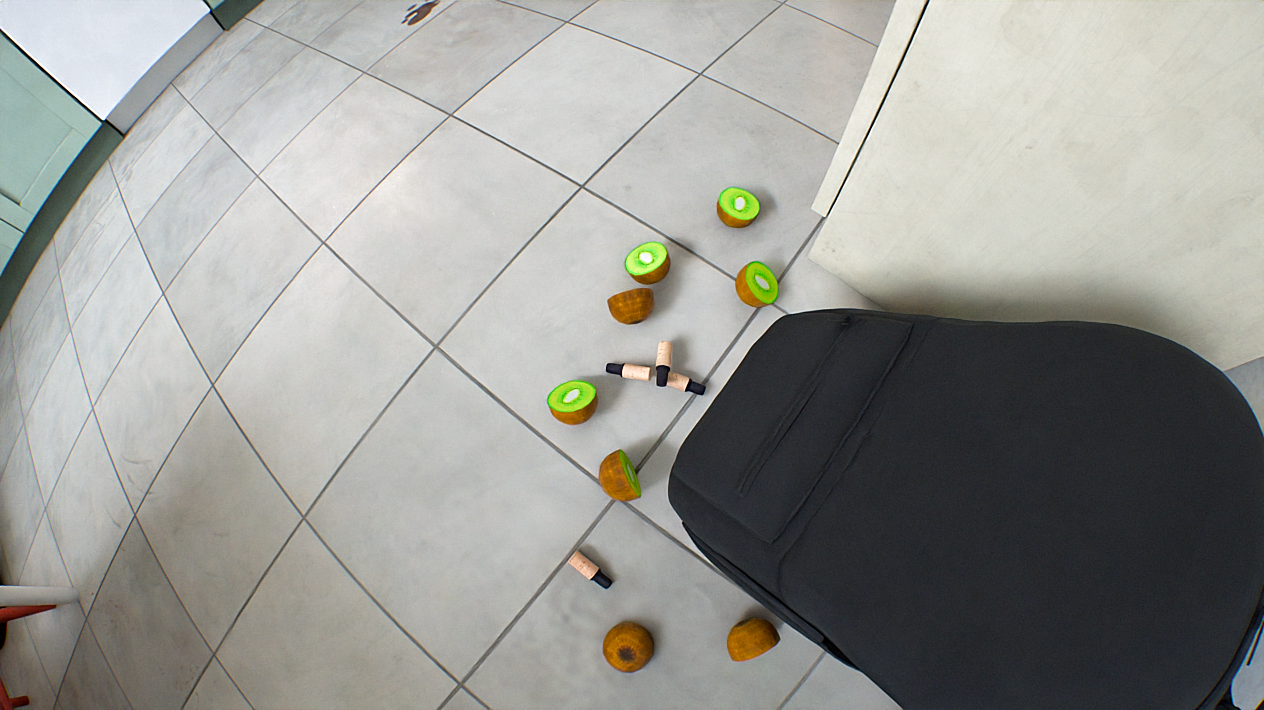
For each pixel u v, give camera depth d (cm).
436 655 48.2
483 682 47.0
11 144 56.5
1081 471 17.5
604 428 55.5
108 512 55.3
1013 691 13.9
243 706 45.6
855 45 73.5
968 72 26.6
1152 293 26.7
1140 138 19.9
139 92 87.0
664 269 57.0
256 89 84.0
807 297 58.8
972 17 23.0
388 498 54.3
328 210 69.0
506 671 47.4
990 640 16.3
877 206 44.5
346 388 59.1
